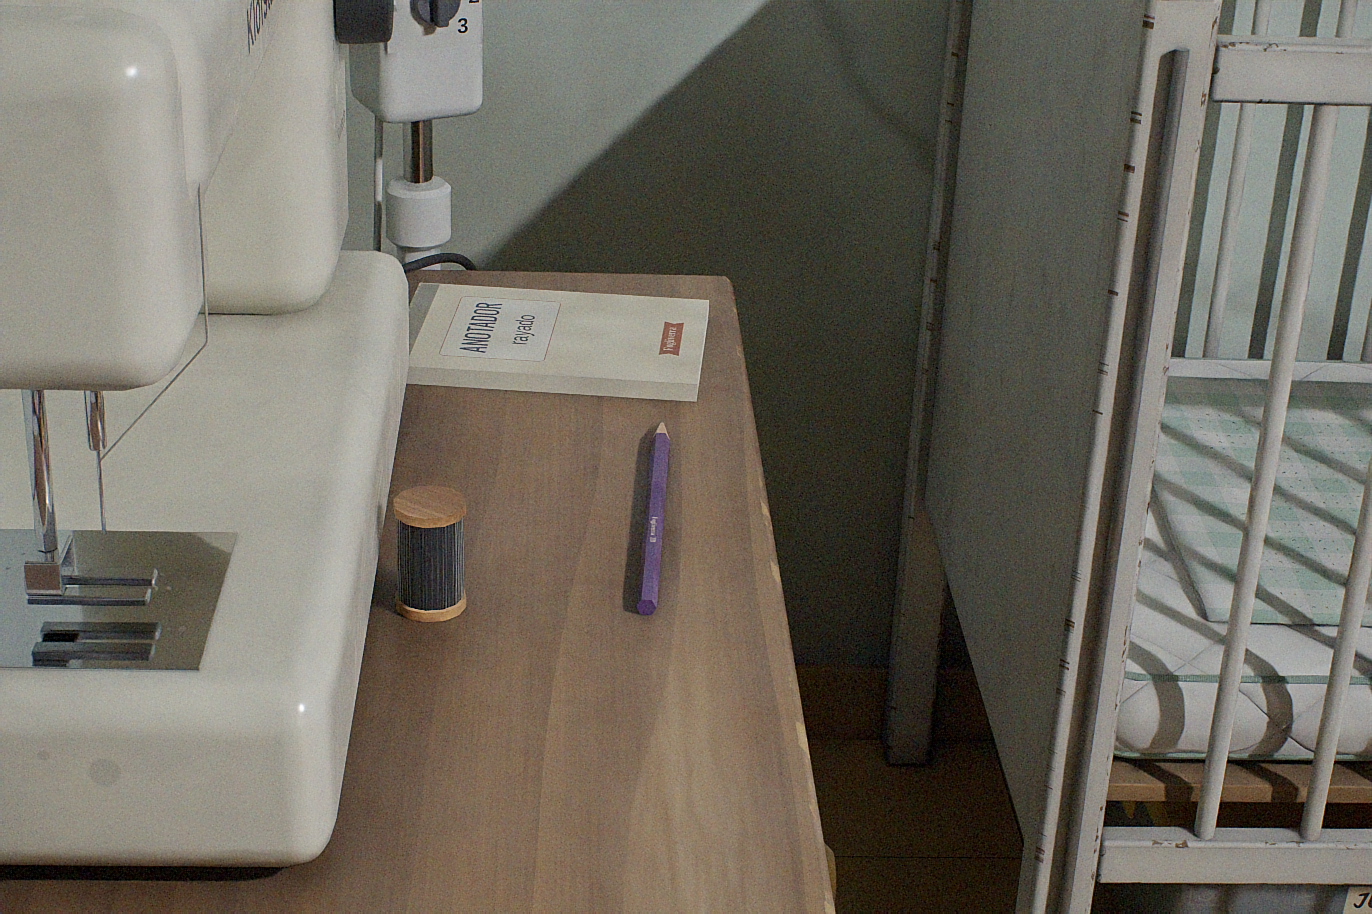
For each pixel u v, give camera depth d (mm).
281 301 955
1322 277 2042
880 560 2149
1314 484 1745
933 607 2106
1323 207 2012
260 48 785
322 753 713
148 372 663
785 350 2051
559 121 1949
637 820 777
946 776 2172
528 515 973
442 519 871
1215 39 1268
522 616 897
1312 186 1319
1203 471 1754
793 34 1924
